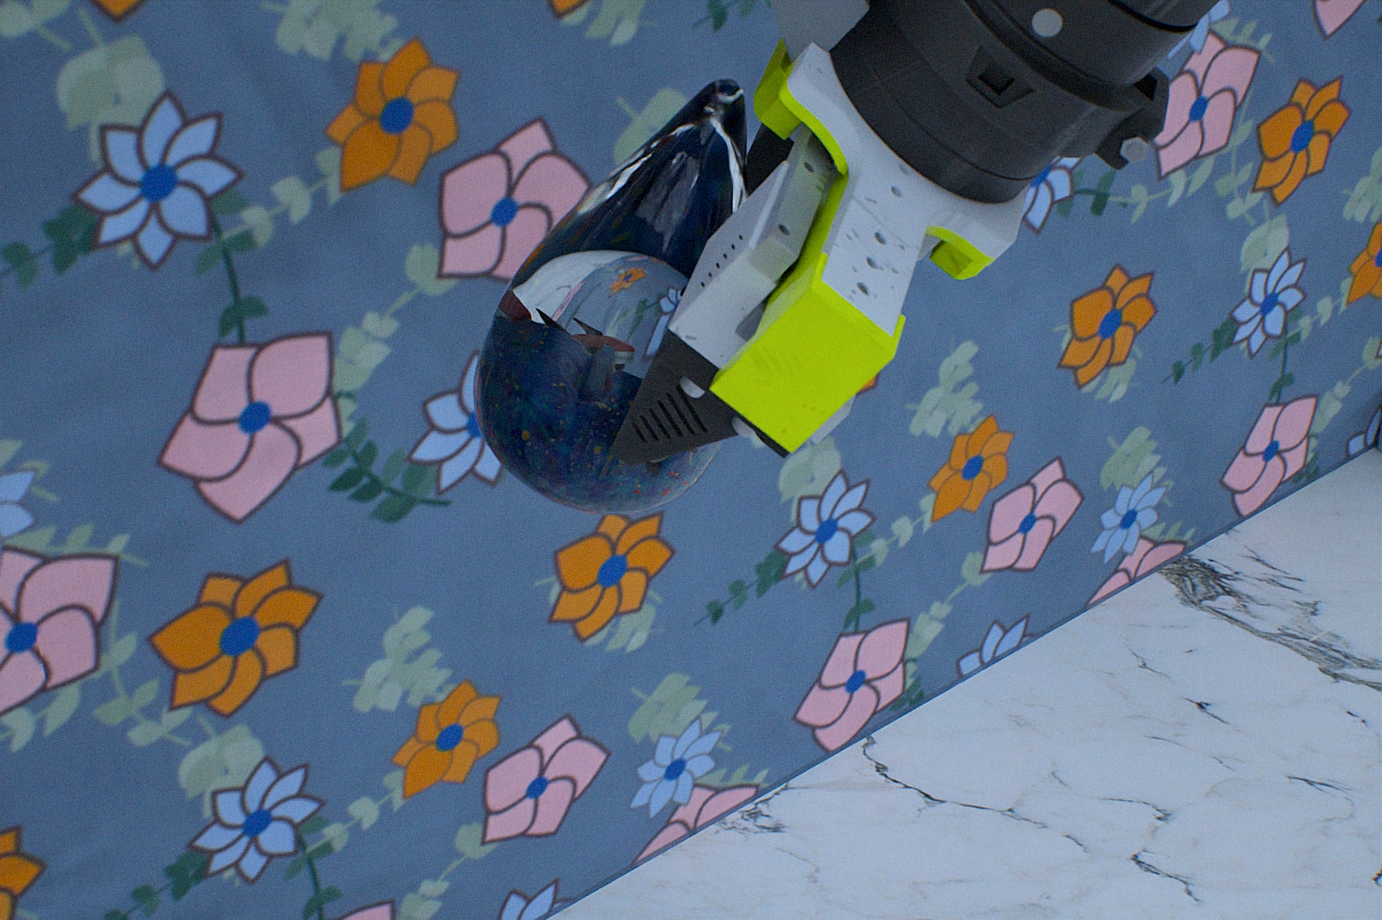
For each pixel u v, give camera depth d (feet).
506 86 2.347
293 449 2.404
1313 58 3.160
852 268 1.620
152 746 2.480
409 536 2.562
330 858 2.732
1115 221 3.065
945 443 3.071
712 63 2.501
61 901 2.507
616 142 2.471
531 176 2.423
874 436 2.973
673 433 1.875
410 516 2.549
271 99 2.186
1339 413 3.651
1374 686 3.357
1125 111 1.724
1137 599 3.497
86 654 2.367
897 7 1.703
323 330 2.353
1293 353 3.486
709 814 3.146
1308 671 3.381
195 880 2.615
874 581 3.121
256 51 2.151
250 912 2.694
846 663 3.171
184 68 2.114
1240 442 3.515
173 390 2.276
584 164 2.459
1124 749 3.264
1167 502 3.470
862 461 2.983
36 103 2.041
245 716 2.542
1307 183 3.294
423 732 2.726
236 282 2.261
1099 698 3.340
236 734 2.546
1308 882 3.082
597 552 2.760
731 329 1.704
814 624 3.086
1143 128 1.755
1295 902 3.056
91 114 2.079
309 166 2.248
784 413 1.629
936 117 1.725
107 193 2.127
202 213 2.199
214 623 2.451
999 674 3.378
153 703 2.453
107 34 2.051
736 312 1.695
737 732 3.096
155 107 2.115
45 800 2.426
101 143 2.099
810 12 1.761
